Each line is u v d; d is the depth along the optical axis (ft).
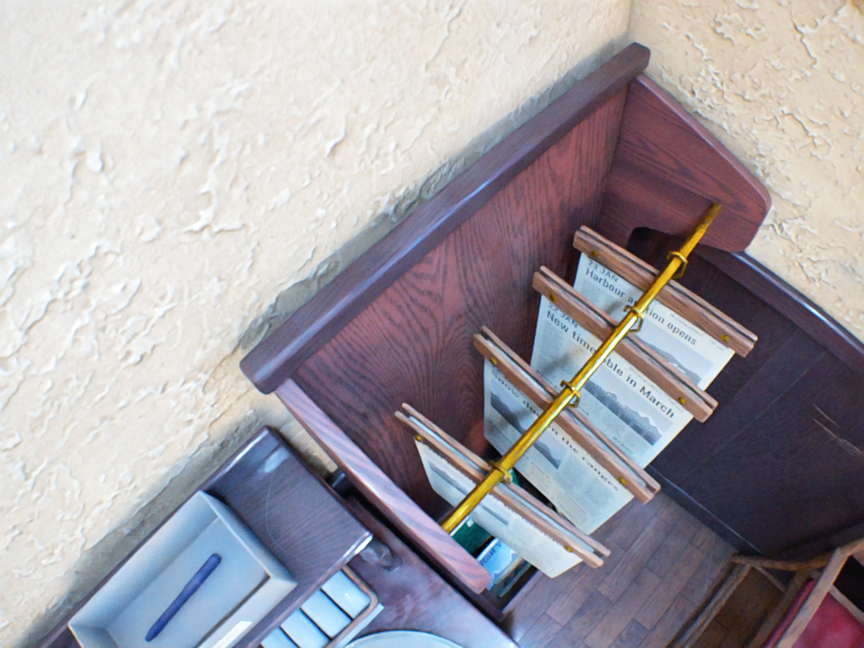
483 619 2.452
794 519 3.794
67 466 1.267
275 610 1.596
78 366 1.144
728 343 2.303
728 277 2.834
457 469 2.149
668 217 2.686
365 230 1.737
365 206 1.663
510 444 3.060
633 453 2.929
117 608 1.539
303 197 1.436
